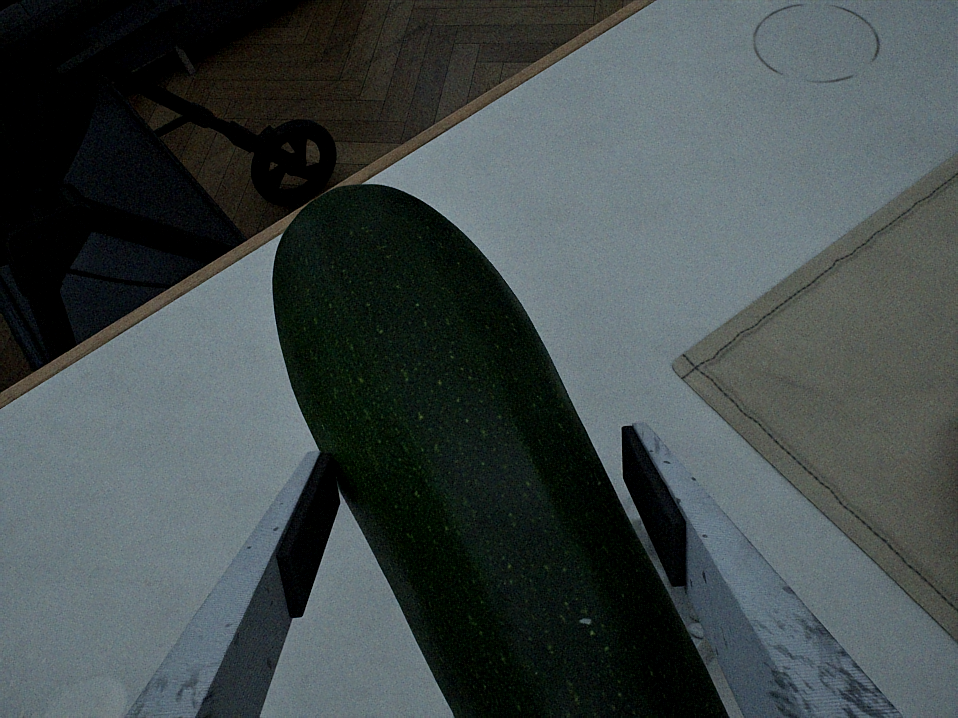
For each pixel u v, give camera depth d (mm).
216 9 1728
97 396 350
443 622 105
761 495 282
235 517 309
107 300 830
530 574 101
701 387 307
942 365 297
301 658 276
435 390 112
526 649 97
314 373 123
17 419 350
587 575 101
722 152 369
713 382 307
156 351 358
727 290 329
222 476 319
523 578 101
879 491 276
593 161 379
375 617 280
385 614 280
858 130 364
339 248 126
